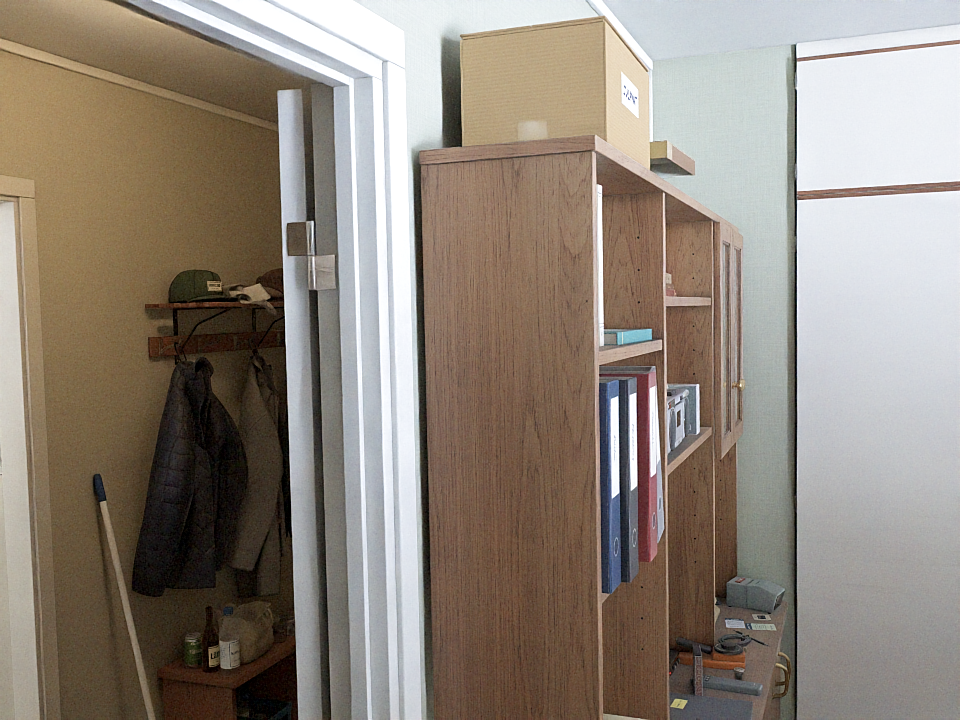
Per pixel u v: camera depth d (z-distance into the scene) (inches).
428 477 57.47
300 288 54.65
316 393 55.62
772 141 116.35
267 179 154.48
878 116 111.05
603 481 54.49
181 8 38.89
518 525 55.48
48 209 112.41
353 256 52.55
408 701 55.34
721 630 108.41
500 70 58.73
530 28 57.87
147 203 128.20
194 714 127.85
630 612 75.16
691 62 119.32
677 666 97.86
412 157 56.66
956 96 107.91
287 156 54.28
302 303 54.68
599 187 61.63
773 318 117.67
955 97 107.96
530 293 54.27
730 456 118.88
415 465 57.20
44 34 104.50
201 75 123.76
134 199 125.87
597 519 53.74
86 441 118.13
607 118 56.71
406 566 55.02
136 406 126.37
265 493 141.67
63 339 114.62
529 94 58.17
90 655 118.88
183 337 134.08
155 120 129.61
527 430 54.89
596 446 53.47
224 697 125.78
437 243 56.22
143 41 107.94
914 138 109.79
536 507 54.99
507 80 58.61
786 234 116.46
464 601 57.11
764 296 117.90
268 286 145.07
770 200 116.89
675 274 98.98
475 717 57.35
